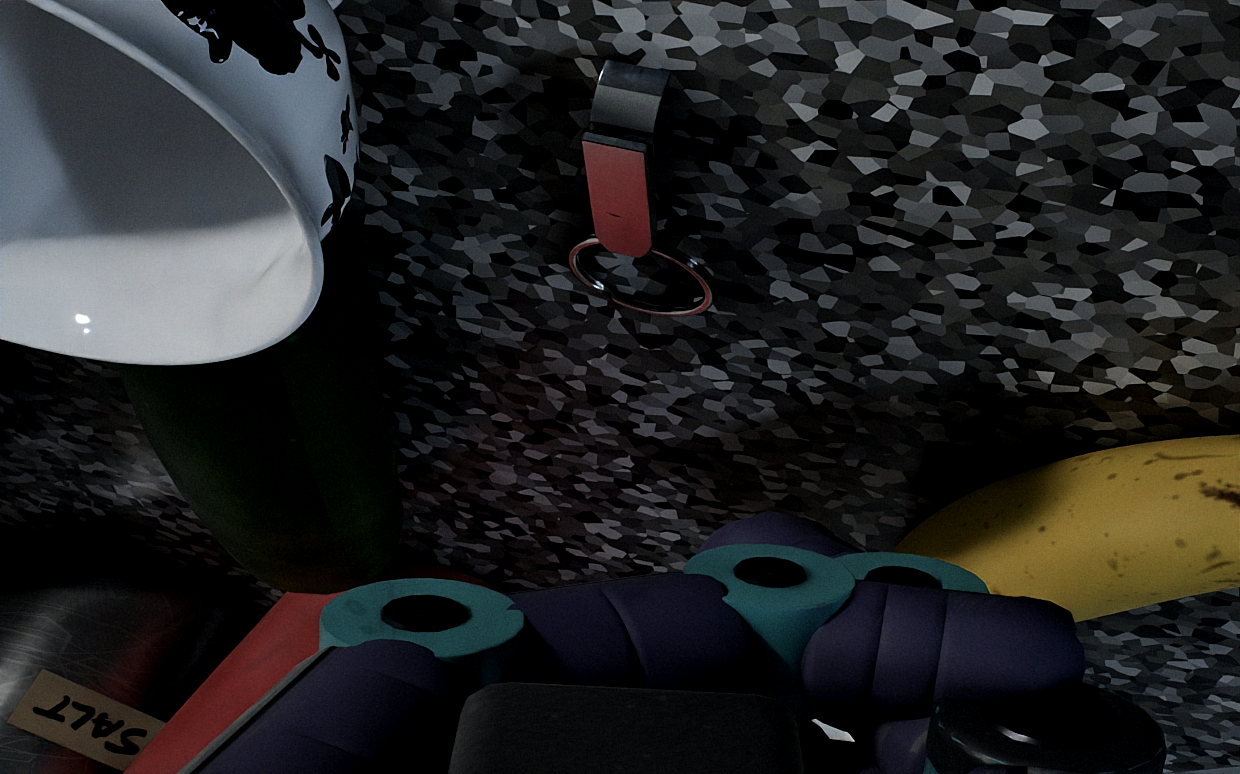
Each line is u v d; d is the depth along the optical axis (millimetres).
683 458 413
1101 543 333
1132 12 262
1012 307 331
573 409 407
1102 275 316
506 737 80
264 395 356
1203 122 278
